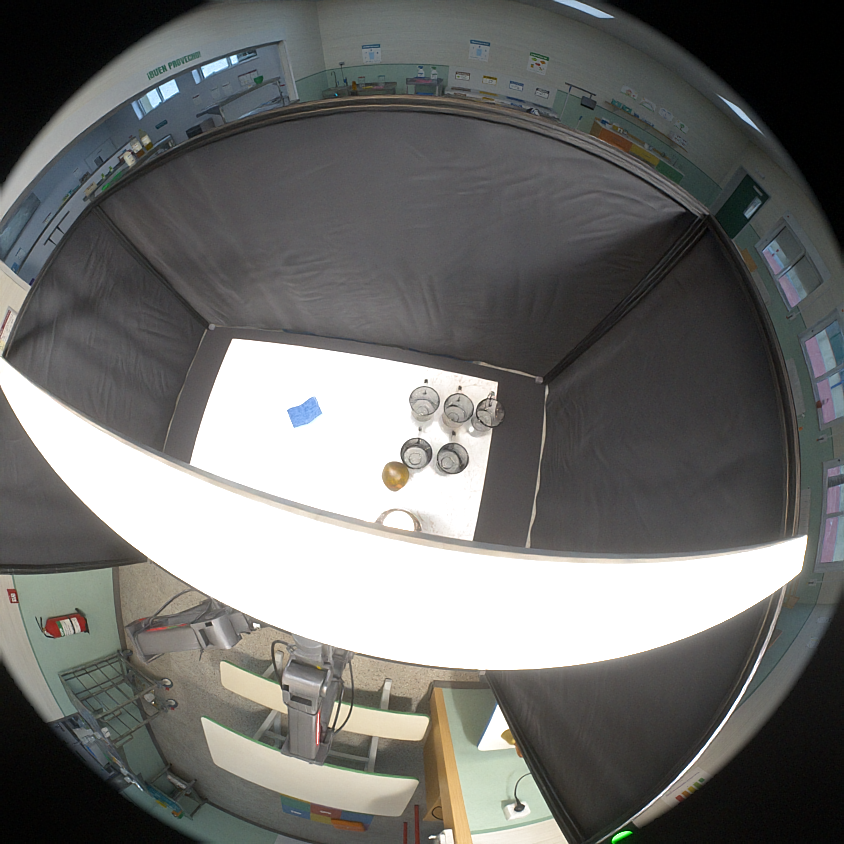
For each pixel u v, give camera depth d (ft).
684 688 0.365
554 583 0.204
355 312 2.484
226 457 2.702
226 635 1.189
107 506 0.216
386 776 2.063
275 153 0.952
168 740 2.843
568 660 0.182
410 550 0.214
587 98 5.521
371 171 1.084
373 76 7.087
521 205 1.112
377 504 2.596
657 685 0.511
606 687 0.792
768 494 0.389
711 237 0.621
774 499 0.354
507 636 0.193
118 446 0.235
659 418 1.147
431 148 0.912
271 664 4.383
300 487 2.633
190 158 0.848
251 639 4.528
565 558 0.212
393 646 0.193
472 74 6.346
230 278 2.131
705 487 0.741
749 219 4.269
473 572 0.209
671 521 0.907
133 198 0.992
